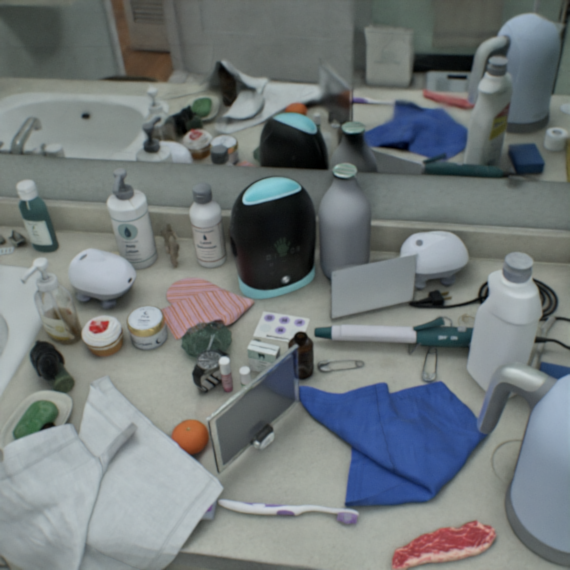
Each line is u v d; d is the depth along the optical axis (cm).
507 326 101.7
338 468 104.0
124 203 130.8
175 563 98.2
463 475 102.1
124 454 106.7
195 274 137.7
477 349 110.7
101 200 145.2
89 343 120.5
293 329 125.3
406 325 124.8
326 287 133.1
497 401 92.3
